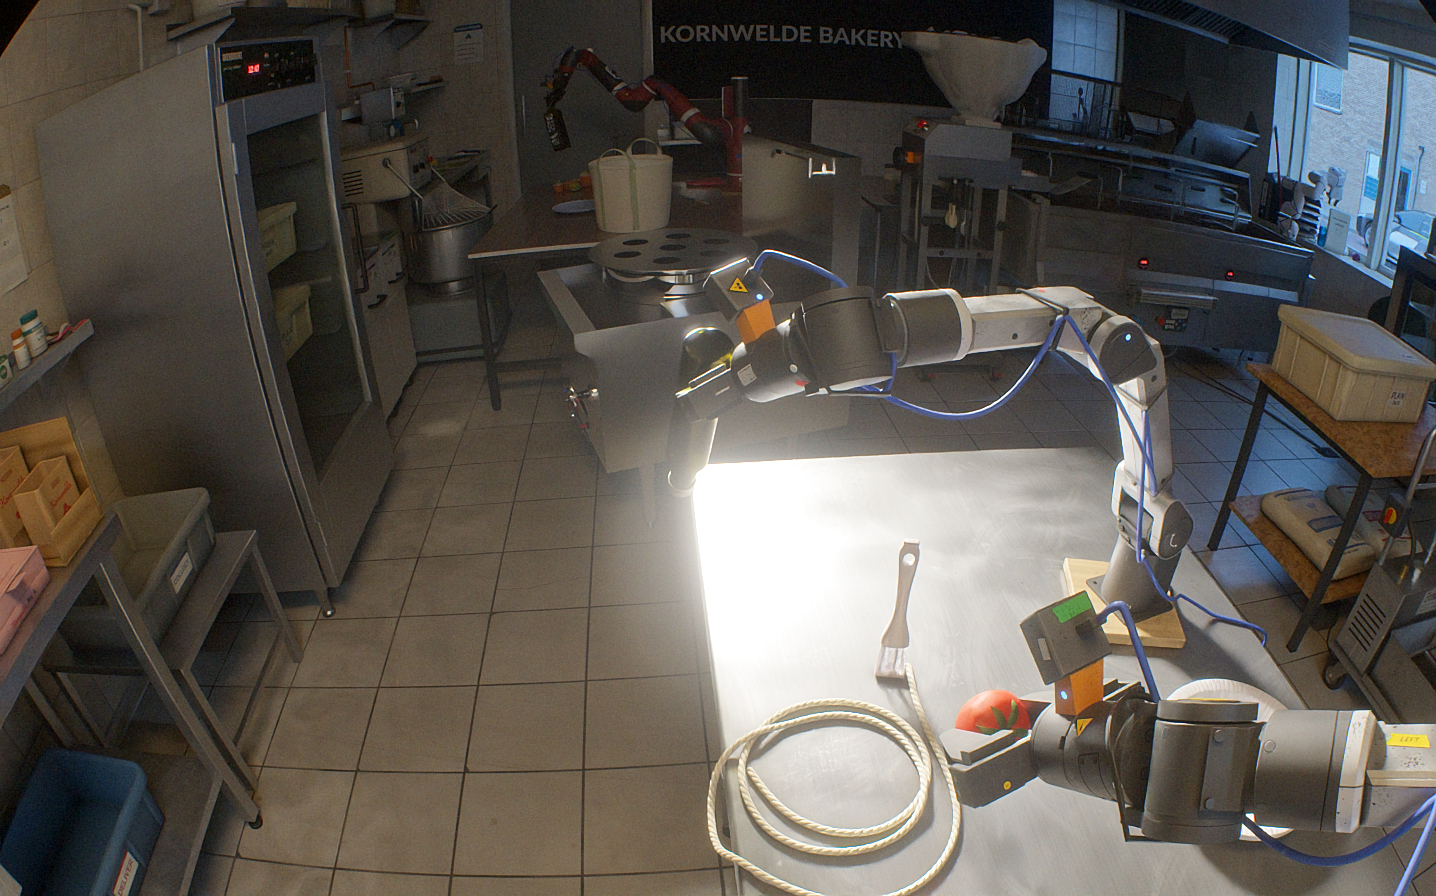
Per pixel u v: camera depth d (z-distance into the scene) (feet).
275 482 6.178
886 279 15.997
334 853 5.007
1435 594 5.036
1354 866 1.728
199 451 5.878
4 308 3.988
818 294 1.817
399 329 10.834
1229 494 7.592
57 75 3.919
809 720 2.487
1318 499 7.084
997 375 11.434
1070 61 15.604
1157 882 1.872
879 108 16.288
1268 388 6.707
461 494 9.138
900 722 2.461
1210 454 9.954
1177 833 0.990
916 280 11.191
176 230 4.723
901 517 3.457
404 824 5.307
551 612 7.393
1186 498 8.968
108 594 3.636
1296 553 6.774
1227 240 10.428
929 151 9.992
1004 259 11.323
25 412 4.445
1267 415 11.183
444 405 11.200
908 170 10.814
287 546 6.574
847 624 2.888
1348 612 6.947
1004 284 16.115
